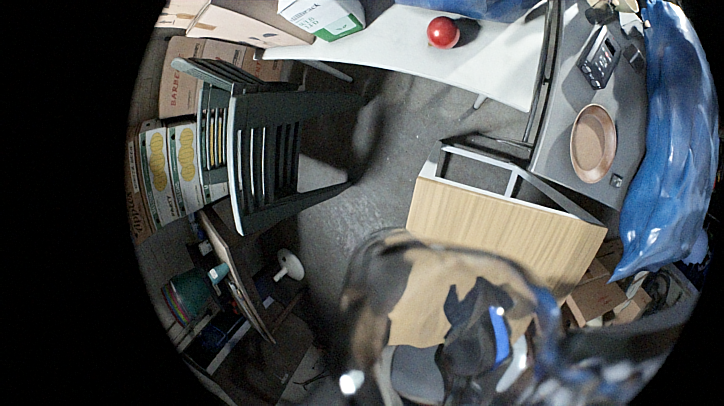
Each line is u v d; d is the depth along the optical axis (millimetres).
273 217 530
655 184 160
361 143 1093
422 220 306
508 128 973
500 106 953
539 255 296
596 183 283
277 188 620
